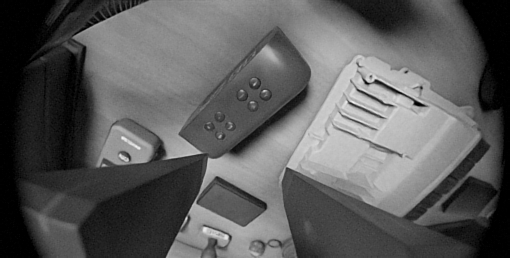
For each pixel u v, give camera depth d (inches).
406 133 8.93
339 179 11.32
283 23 8.12
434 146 8.96
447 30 7.63
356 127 9.51
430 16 7.44
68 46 8.85
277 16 8.00
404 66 8.67
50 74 7.88
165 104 10.37
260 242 16.12
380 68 8.52
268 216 14.74
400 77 8.65
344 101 8.95
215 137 8.10
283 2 7.71
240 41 8.59
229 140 8.14
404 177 10.07
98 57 9.15
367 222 2.01
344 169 10.91
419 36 7.93
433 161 9.41
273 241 16.45
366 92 8.11
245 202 13.26
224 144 8.26
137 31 8.49
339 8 7.68
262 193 13.49
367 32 8.07
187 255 16.82
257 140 11.25
